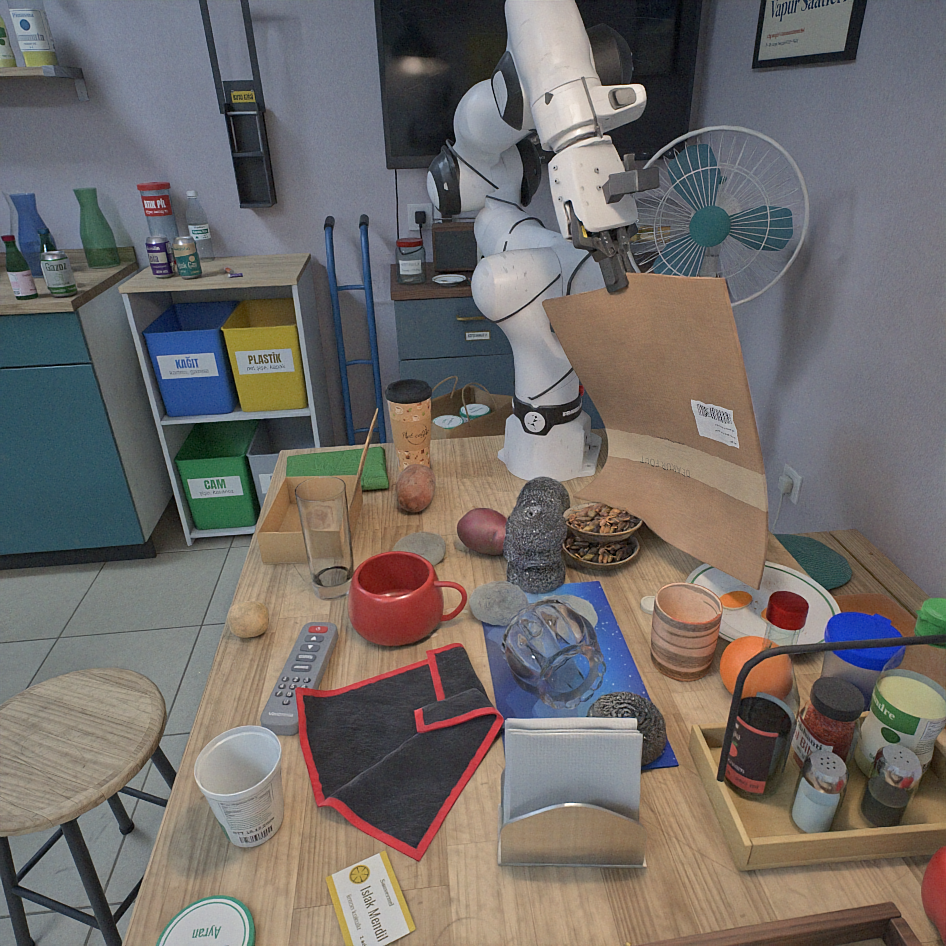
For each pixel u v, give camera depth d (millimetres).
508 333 1124
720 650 840
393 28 2049
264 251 2374
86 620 2077
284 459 1324
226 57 2105
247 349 2137
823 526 1763
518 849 601
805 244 1753
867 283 1529
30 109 2114
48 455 2073
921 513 1414
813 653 832
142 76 2105
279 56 2118
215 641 1980
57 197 2232
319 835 641
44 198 2229
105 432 2059
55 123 2137
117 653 1947
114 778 1045
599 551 972
